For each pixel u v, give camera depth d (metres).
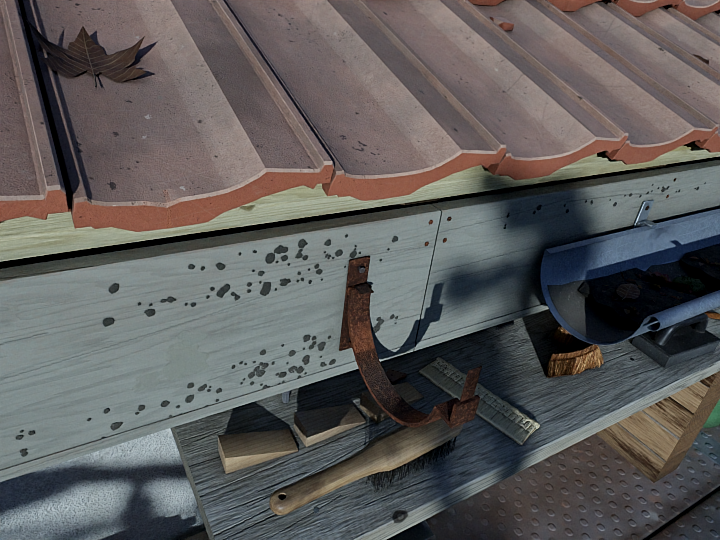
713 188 0.879
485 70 0.679
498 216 0.633
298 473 0.699
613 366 0.967
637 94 0.733
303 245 0.505
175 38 0.516
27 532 0.863
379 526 0.646
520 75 0.662
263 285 0.504
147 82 0.475
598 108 0.644
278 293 0.519
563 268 0.729
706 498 1.264
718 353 1.038
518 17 0.857
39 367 0.430
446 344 0.971
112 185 0.375
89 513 0.911
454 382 0.877
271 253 0.490
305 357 0.581
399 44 0.628
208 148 0.428
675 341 1.005
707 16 1.163
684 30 1.029
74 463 0.844
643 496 1.243
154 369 0.488
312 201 0.501
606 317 0.712
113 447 0.867
